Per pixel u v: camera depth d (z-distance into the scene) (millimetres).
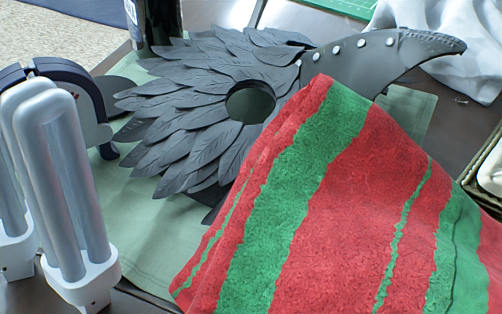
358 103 345
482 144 462
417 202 351
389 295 297
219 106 407
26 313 351
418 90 513
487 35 484
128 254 372
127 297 359
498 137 438
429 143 463
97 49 1631
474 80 483
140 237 383
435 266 304
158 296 359
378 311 296
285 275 312
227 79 417
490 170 407
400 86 516
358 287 301
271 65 411
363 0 623
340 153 345
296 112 340
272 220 328
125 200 416
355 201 341
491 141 436
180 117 413
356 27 589
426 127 475
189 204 413
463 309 290
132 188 425
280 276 312
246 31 473
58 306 354
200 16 603
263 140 362
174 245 387
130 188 425
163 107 425
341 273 305
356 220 328
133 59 544
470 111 492
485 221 368
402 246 313
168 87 432
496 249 355
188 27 587
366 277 302
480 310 290
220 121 402
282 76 405
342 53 374
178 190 382
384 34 360
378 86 355
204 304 316
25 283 366
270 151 339
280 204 333
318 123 339
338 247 314
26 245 339
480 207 378
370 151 346
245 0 627
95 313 350
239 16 603
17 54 1612
